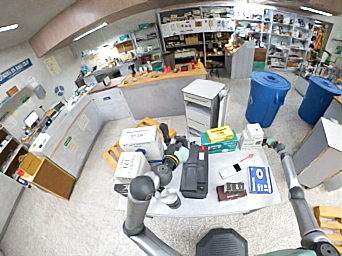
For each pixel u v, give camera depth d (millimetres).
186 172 776
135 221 373
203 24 2881
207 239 968
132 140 897
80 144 2118
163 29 3068
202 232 1192
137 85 2157
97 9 1715
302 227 308
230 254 807
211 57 3822
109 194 1695
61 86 3105
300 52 2934
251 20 2680
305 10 1690
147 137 889
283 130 1883
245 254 768
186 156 473
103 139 2571
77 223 1387
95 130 2588
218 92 1458
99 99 2452
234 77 3380
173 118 2613
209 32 3207
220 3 2489
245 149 983
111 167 1903
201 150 868
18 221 1317
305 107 1779
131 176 769
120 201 884
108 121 3000
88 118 2383
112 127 2796
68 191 1687
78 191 1777
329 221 745
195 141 1144
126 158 875
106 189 1759
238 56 2897
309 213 326
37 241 1107
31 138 2002
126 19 2969
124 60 3875
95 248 1141
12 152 1692
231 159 972
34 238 1134
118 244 1187
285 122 1991
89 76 3801
